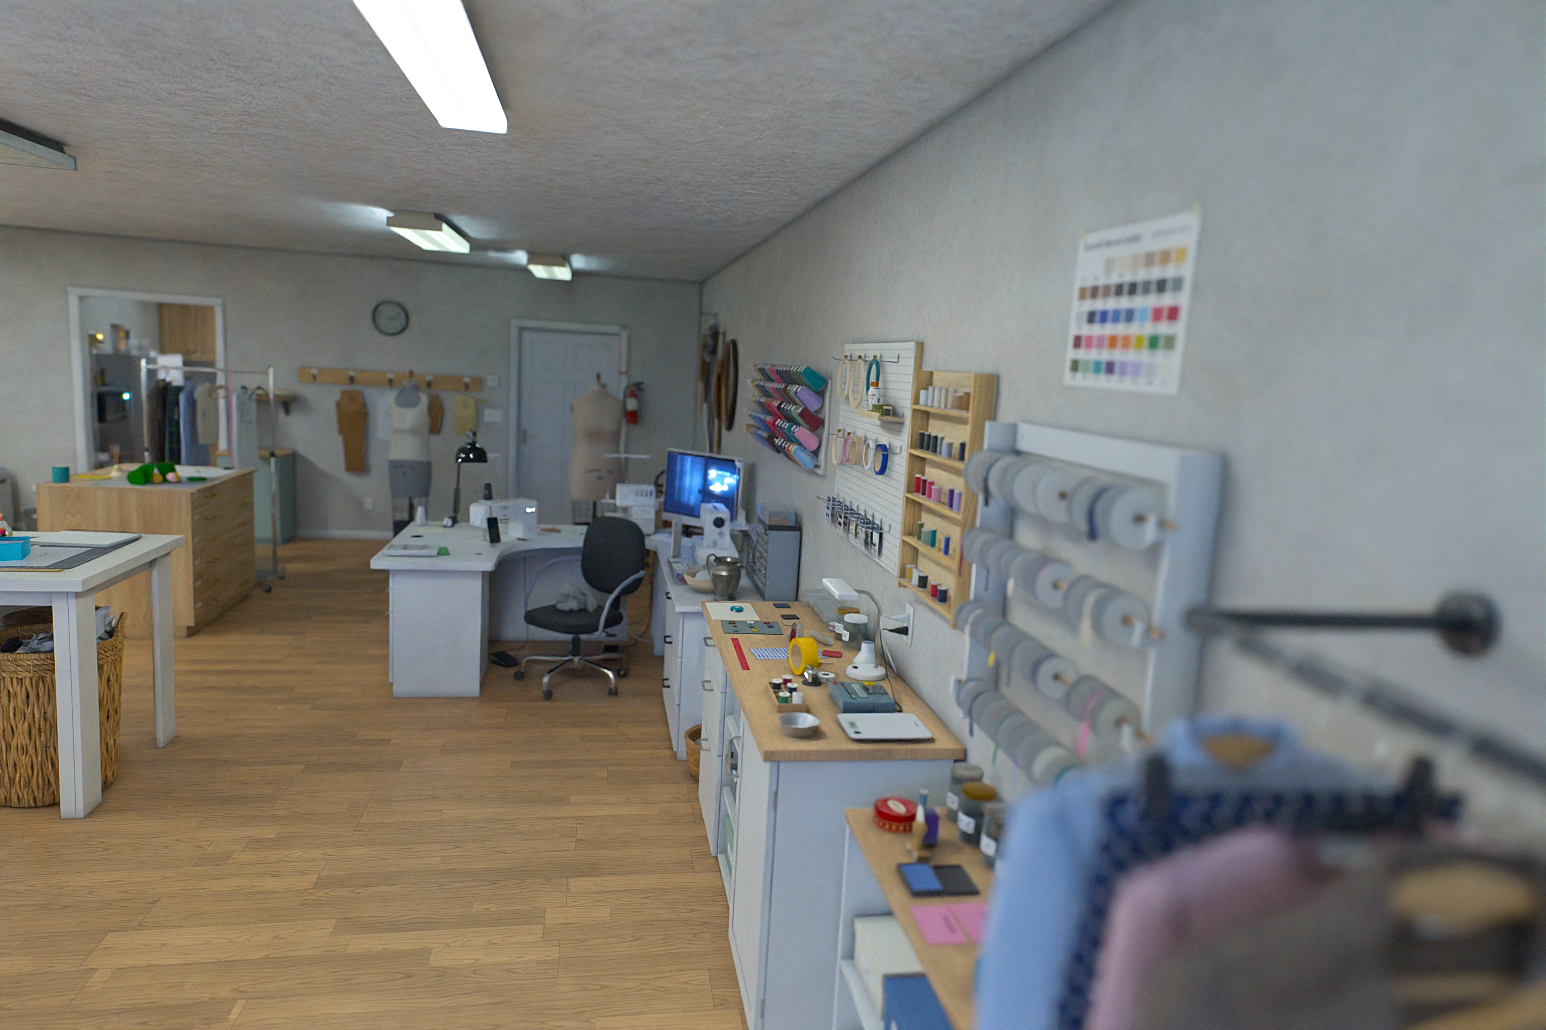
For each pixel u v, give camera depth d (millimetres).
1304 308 1397
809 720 2626
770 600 4671
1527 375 1068
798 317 4899
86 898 3292
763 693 2881
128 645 5861
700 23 2195
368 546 8995
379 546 9022
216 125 3669
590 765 4519
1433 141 1198
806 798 2517
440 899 3375
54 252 8557
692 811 4121
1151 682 1594
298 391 9054
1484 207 1127
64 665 3719
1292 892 830
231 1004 2812
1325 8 1384
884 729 2601
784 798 2506
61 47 2781
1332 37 1368
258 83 3003
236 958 3014
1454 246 1163
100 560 3953
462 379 9266
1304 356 1393
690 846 3827
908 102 2731
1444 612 1118
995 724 2083
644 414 9630
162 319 11916
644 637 6609
